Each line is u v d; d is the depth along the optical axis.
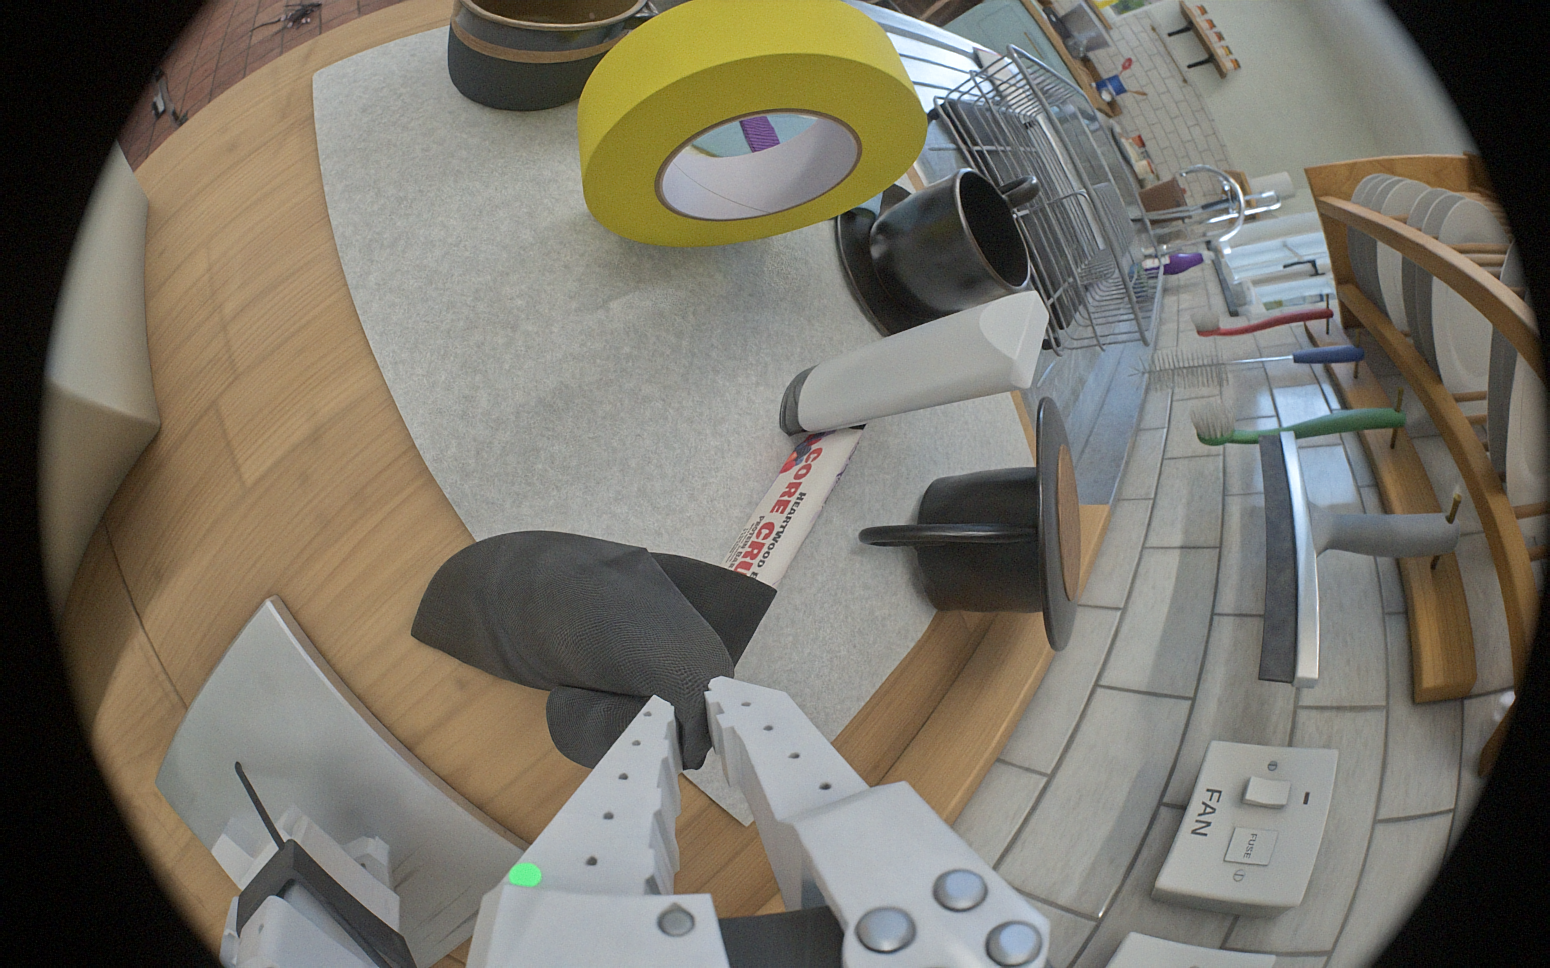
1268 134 1.061
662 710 0.089
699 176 0.186
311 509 0.114
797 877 0.050
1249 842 0.090
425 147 0.133
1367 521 0.134
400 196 0.130
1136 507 0.392
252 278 0.089
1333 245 0.283
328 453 0.120
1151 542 0.343
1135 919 0.114
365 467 0.130
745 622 0.174
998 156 0.437
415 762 0.123
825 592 0.253
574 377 0.177
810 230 0.258
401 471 0.140
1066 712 0.263
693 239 0.207
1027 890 0.167
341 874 0.058
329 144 0.100
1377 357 0.246
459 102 0.139
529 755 0.158
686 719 0.089
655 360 0.200
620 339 0.188
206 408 0.078
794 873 0.051
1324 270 0.595
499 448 0.159
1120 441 0.475
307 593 0.110
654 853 0.051
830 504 0.257
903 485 0.289
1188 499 0.351
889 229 0.265
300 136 0.088
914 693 0.298
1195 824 0.121
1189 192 1.660
